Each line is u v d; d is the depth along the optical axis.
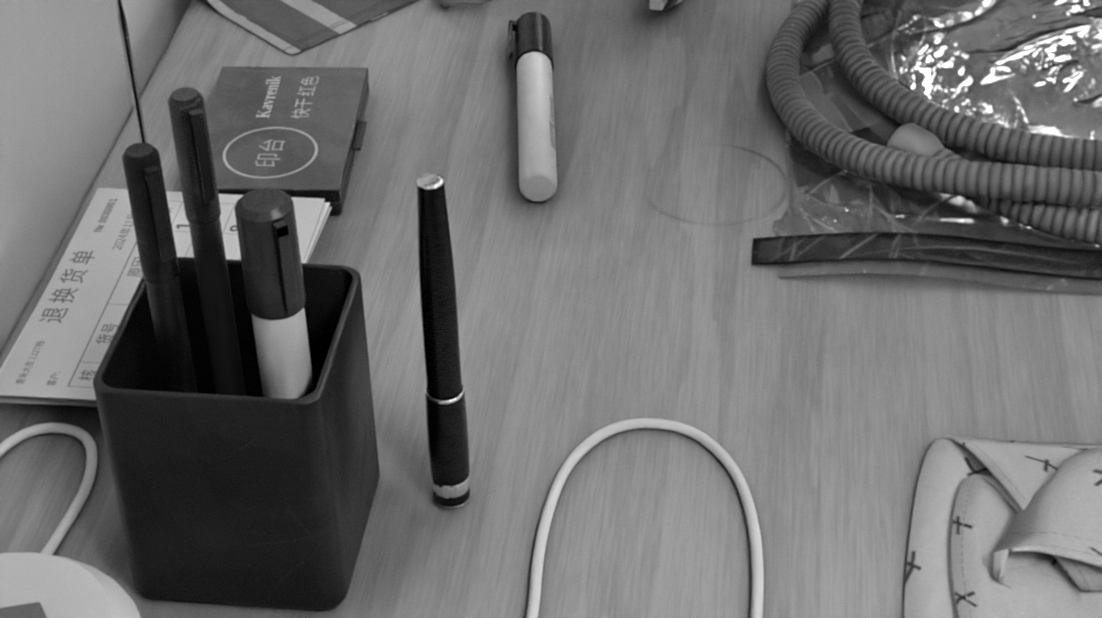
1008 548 0.683
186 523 0.657
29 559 0.537
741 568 0.692
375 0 1.022
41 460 0.744
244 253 0.619
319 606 0.675
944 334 0.796
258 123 0.905
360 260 0.843
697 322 0.805
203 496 0.649
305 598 0.673
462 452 0.703
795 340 0.794
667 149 0.909
